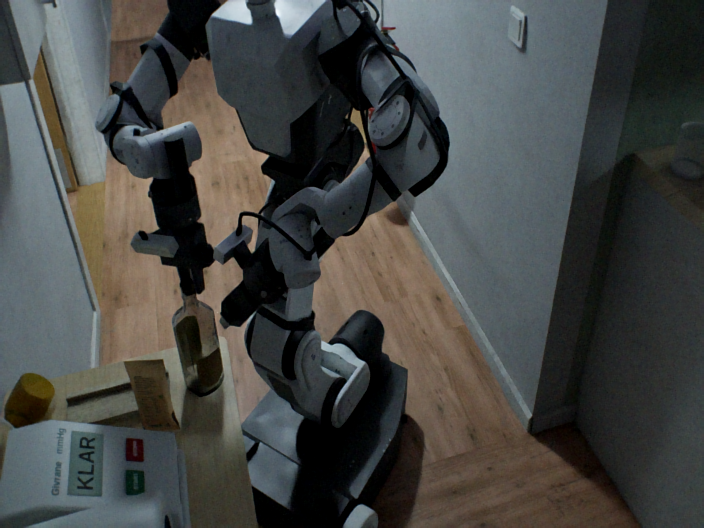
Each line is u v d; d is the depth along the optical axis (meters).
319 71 1.263
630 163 1.730
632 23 1.512
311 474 1.880
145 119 1.386
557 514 1.989
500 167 2.112
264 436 2.012
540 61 1.775
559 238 1.827
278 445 1.985
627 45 1.539
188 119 4.001
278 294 1.169
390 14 2.928
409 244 3.011
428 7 2.484
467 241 2.482
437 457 2.150
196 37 1.376
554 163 1.789
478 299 2.468
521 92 1.902
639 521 1.956
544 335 2.005
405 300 2.726
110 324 2.661
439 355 2.489
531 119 1.872
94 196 3.374
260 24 1.254
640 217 1.726
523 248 2.047
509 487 2.061
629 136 1.684
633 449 1.927
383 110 1.006
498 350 2.363
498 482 2.076
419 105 1.032
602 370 2.020
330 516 1.757
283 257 1.098
